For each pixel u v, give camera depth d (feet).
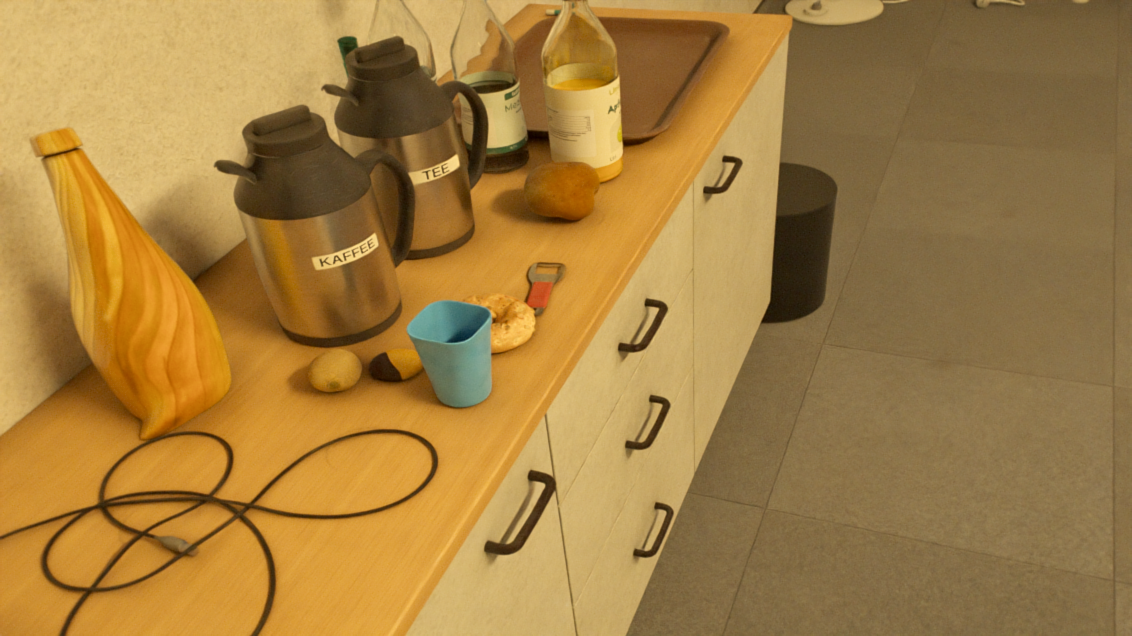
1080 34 10.815
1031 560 5.388
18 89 3.076
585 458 3.748
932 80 10.211
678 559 5.551
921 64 10.539
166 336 2.978
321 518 2.833
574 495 3.710
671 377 4.759
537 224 4.051
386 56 3.537
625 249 3.852
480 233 4.027
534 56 5.436
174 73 3.634
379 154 3.357
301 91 4.308
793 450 6.160
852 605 5.236
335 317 3.385
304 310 3.366
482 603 3.065
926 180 8.644
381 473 2.965
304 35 4.260
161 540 2.777
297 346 3.503
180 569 2.731
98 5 3.285
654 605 5.320
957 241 7.862
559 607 3.802
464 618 2.956
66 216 2.812
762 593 5.333
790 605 5.261
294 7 4.169
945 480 5.881
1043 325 6.957
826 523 5.683
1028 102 9.655
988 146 9.033
